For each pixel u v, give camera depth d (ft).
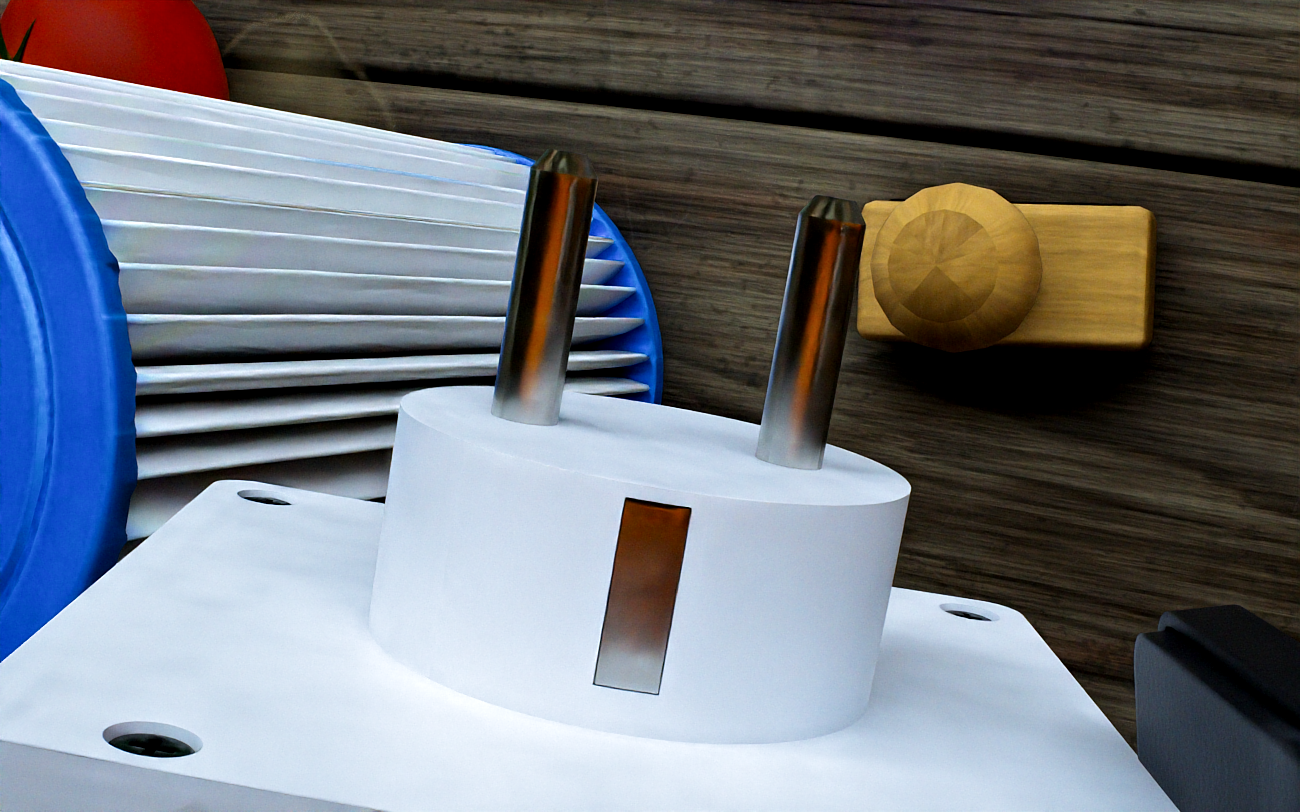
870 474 0.434
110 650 0.373
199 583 0.435
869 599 0.404
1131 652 1.277
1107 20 1.266
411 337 1.081
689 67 1.381
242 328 0.892
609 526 0.373
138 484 0.866
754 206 1.366
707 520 0.373
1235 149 1.237
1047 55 1.282
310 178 1.013
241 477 0.938
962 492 1.318
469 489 0.385
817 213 0.417
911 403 1.329
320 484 0.984
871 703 0.432
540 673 0.379
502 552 0.381
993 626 0.531
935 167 1.315
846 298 0.421
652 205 1.396
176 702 0.350
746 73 1.364
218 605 0.420
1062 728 0.436
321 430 0.992
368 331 1.015
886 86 1.326
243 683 0.368
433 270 1.126
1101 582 1.283
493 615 0.383
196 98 1.048
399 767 0.337
